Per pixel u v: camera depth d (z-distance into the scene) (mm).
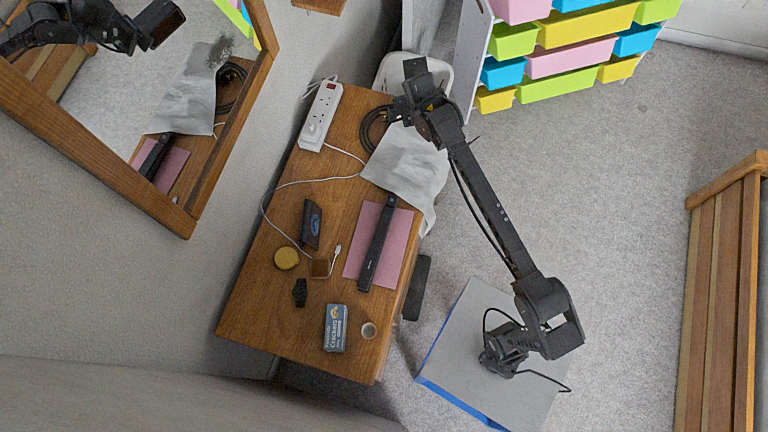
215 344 1349
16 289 647
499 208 907
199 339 1239
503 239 894
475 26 1920
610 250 2174
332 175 1410
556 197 2273
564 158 2346
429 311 2090
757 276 1711
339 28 1652
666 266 2142
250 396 1091
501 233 896
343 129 1466
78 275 752
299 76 1416
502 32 2106
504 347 1186
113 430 431
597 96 2471
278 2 1159
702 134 2378
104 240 788
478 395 1335
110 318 859
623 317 2065
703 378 1785
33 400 446
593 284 2119
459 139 923
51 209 667
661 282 2117
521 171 2325
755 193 1785
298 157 1434
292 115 1445
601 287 2114
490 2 1842
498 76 2061
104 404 525
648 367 1990
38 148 620
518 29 2018
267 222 1361
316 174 1412
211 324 1286
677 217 2224
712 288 1887
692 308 1987
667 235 2194
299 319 1260
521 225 2225
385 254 1316
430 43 2533
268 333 1249
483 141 2389
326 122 1436
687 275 2095
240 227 1298
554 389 1337
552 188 2290
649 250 2170
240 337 1247
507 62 2214
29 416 392
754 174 1815
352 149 1440
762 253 1718
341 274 1302
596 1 1752
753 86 2473
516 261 886
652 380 1972
